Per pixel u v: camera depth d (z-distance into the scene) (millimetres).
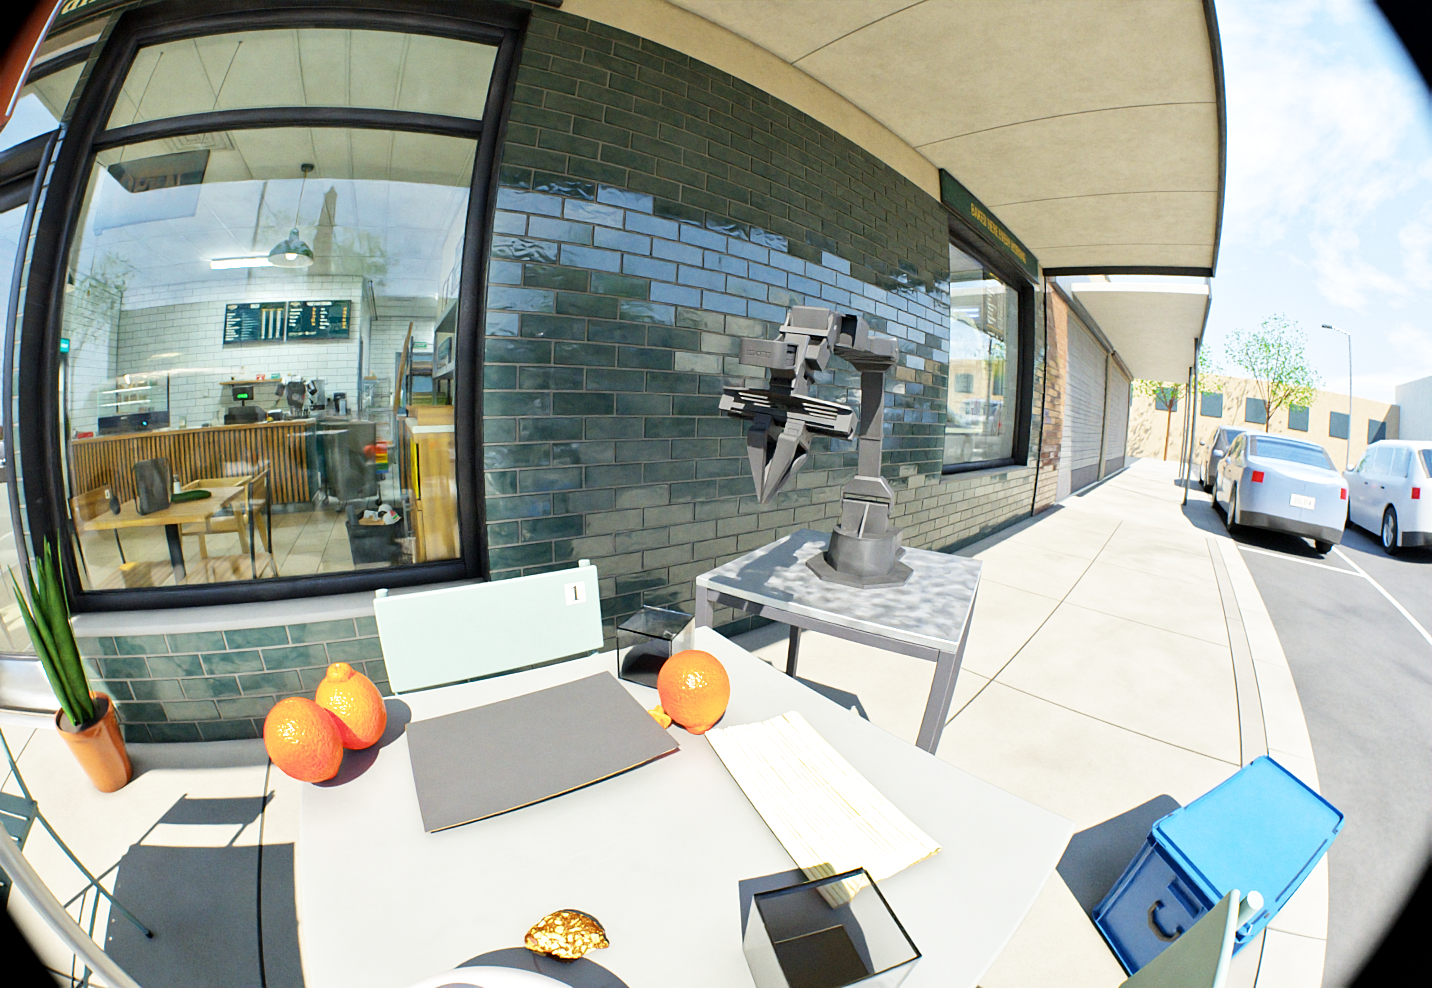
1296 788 389
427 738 413
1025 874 257
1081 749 1223
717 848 331
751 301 2015
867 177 2385
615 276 1635
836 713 529
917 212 2727
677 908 268
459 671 656
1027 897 234
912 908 252
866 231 2426
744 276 1974
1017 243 3844
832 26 1590
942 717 1038
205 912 374
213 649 950
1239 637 1645
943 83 1866
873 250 2481
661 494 1893
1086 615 2298
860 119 2303
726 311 1946
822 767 425
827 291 2292
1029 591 2742
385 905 215
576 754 417
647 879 295
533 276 1463
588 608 797
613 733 452
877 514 887
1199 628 1875
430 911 224
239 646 1011
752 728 492
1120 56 1127
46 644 388
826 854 312
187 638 890
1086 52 1219
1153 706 1337
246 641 1027
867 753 452
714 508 2062
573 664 622
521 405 1516
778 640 2224
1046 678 1718
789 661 1287
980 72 1680
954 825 333
